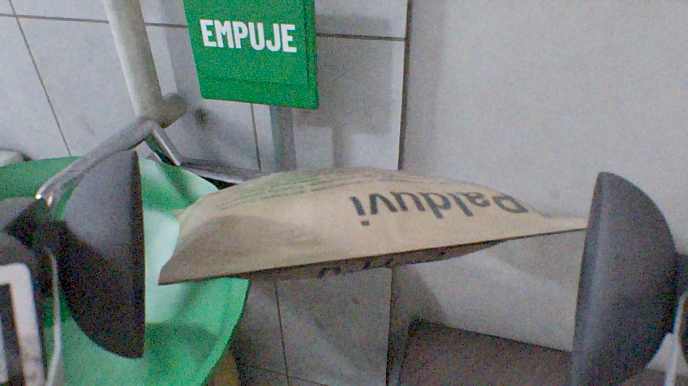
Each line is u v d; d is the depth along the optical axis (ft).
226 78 0.899
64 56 1.304
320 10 1.032
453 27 0.998
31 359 0.203
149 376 0.926
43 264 0.273
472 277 1.349
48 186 0.901
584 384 0.259
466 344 1.412
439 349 1.400
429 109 1.112
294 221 0.352
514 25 0.963
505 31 0.973
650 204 0.260
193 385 0.648
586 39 0.939
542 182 1.130
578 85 0.990
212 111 1.262
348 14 1.020
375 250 0.317
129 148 1.073
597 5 0.903
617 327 0.235
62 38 1.273
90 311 0.255
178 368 0.856
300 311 1.610
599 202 0.329
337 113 1.157
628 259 0.236
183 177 1.090
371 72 1.076
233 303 0.772
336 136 1.194
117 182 0.263
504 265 1.294
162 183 1.118
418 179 0.446
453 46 1.019
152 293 1.064
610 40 0.929
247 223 0.346
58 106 1.413
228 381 1.738
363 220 0.360
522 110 1.051
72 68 1.319
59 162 1.158
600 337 0.237
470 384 1.304
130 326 0.257
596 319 0.236
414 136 1.161
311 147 1.234
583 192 1.115
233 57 0.871
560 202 1.145
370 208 0.371
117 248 0.247
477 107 1.076
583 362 0.246
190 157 1.373
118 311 0.251
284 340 1.726
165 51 1.202
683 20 0.878
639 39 0.914
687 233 1.097
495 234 0.348
